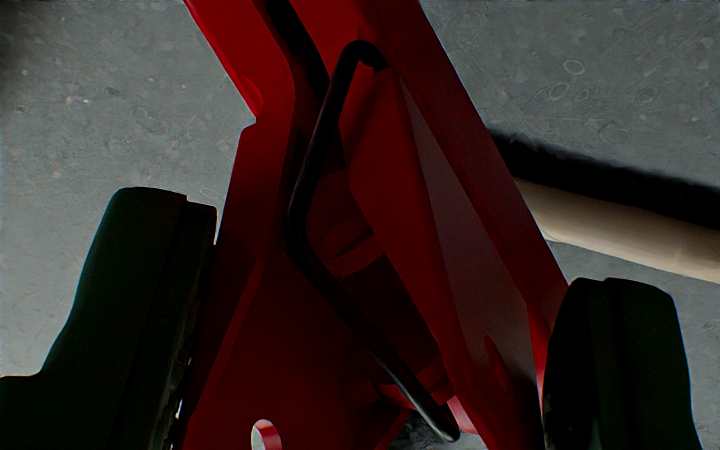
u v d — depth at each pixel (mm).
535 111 262
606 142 266
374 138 146
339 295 142
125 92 275
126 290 127
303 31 170
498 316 146
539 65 252
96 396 113
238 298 139
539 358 181
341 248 144
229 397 138
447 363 120
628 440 122
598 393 128
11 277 339
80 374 115
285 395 147
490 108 264
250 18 155
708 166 267
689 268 277
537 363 181
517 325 156
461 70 256
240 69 159
